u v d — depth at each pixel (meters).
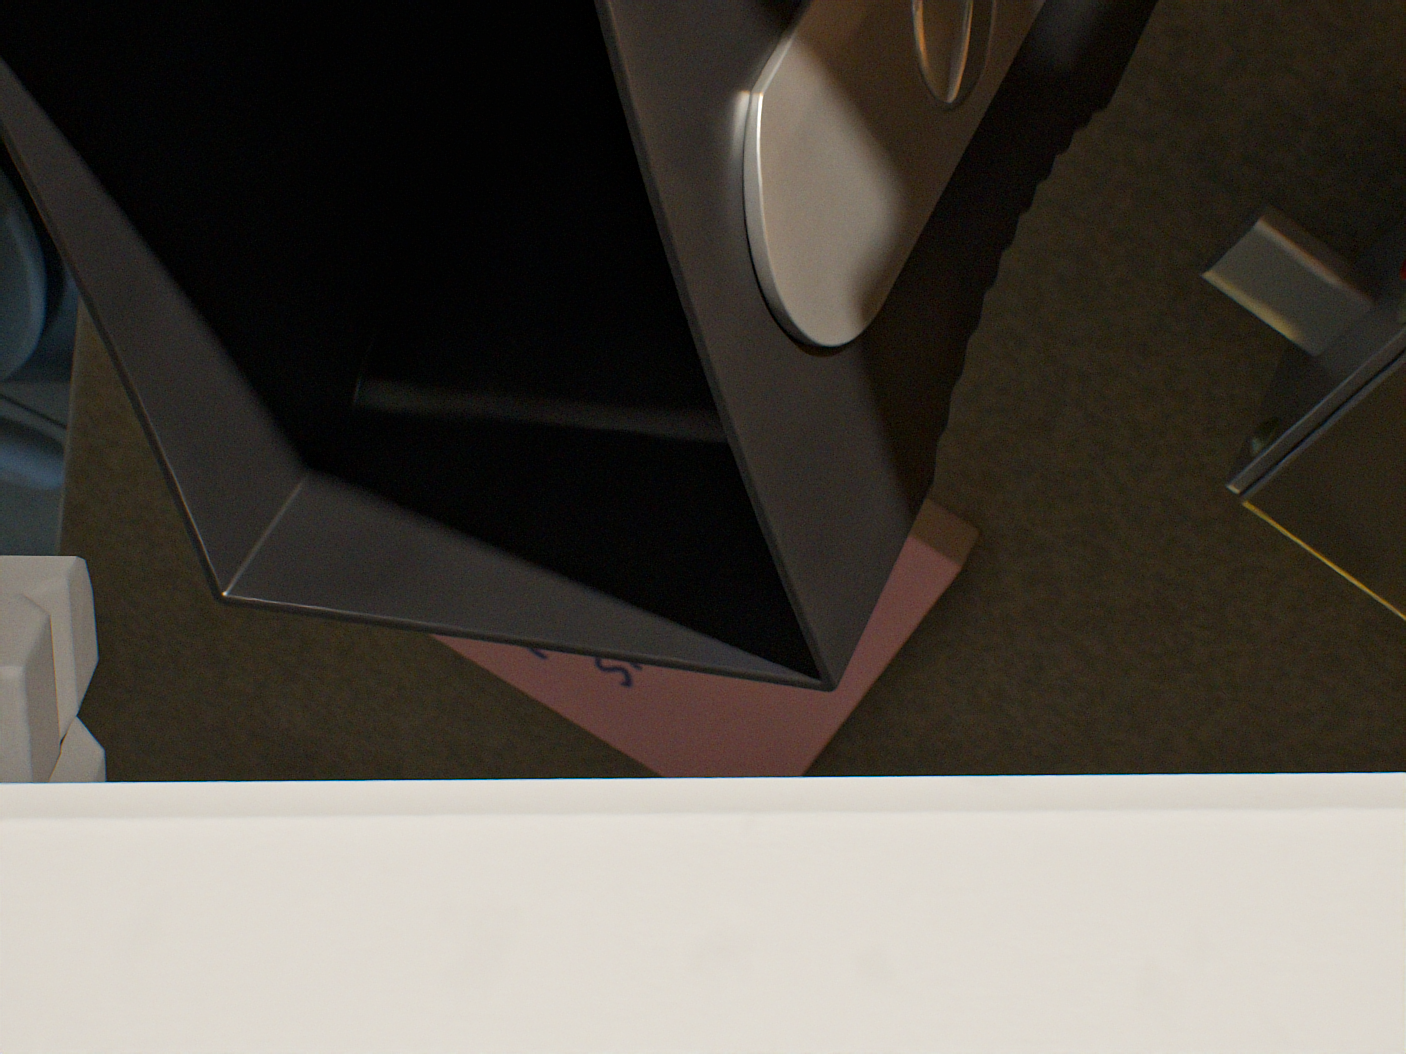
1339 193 0.403
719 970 0.107
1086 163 0.415
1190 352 0.429
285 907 0.111
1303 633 0.456
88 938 0.109
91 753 0.173
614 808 0.117
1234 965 0.107
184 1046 0.103
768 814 0.116
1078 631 0.473
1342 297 0.390
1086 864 0.113
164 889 0.112
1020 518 0.462
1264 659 0.462
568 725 0.535
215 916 0.110
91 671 0.171
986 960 0.107
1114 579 0.463
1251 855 0.114
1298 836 0.115
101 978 0.106
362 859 0.114
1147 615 0.465
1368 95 0.391
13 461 1.885
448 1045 0.103
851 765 0.513
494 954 0.108
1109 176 0.415
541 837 0.115
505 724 0.541
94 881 0.112
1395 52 0.386
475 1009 0.105
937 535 0.464
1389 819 0.116
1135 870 0.113
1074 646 0.475
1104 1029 0.103
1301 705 0.465
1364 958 0.107
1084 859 0.113
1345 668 0.457
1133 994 0.105
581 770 0.541
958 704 0.494
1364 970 0.106
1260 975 0.106
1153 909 0.110
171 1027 0.104
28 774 0.156
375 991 0.106
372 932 0.109
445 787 0.121
